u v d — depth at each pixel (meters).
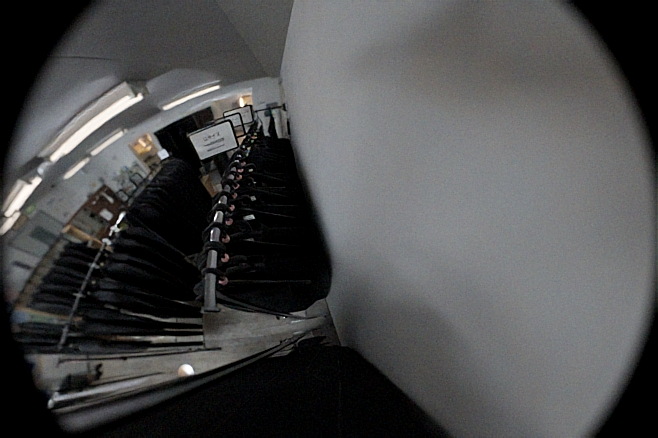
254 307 0.360
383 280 0.165
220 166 3.166
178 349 1.044
